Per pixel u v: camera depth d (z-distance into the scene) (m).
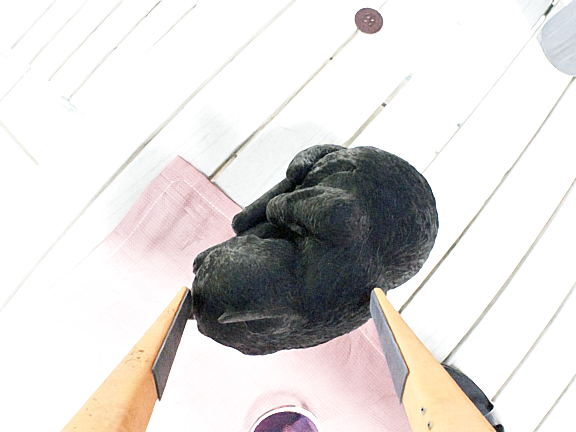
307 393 0.324
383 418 0.325
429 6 0.365
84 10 0.612
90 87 0.600
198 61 0.347
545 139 0.359
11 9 1.081
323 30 0.356
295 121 0.346
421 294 0.338
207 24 0.351
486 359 0.335
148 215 0.331
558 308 0.350
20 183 1.033
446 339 0.335
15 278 0.320
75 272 0.323
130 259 0.324
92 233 0.328
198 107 0.343
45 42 0.605
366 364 0.326
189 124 0.341
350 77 0.353
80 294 0.321
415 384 0.125
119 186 0.333
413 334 0.150
